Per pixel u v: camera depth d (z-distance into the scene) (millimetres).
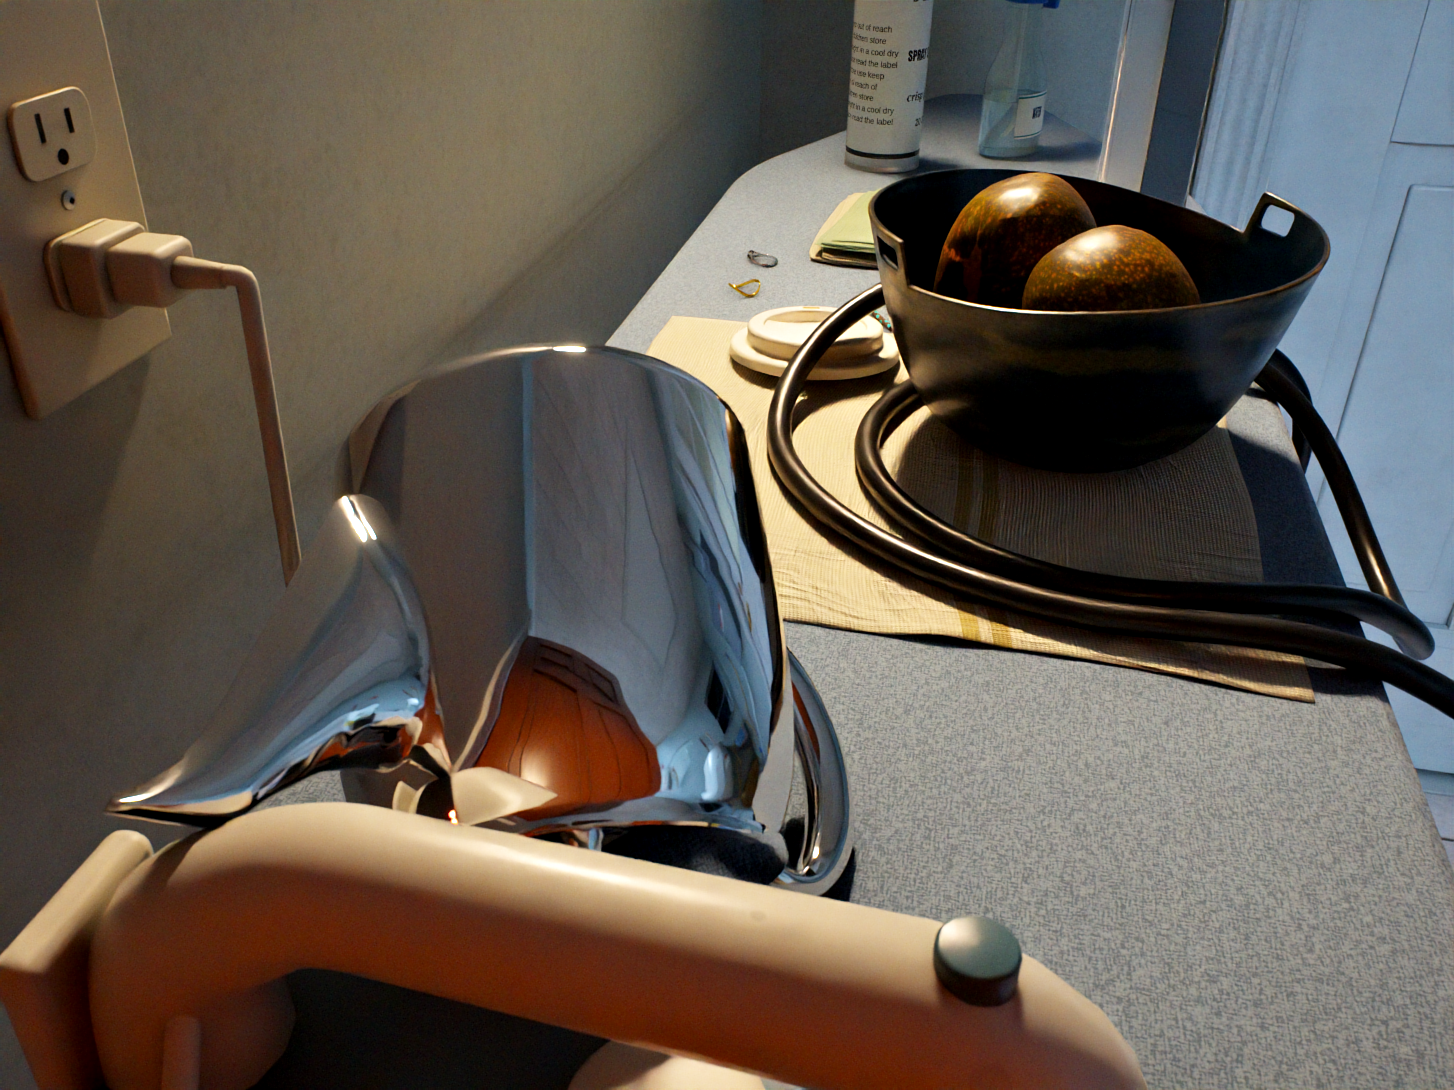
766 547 329
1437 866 388
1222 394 550
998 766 425
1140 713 450
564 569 279
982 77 1385
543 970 208
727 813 277
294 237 515
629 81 942
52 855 417
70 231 381
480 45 671
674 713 273
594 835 265
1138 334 509
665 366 321
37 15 359
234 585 503
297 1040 262
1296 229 592
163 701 467
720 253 883
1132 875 383
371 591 276
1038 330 519
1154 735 440
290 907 215
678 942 207
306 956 219
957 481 596
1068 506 578
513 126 730
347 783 290
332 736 256
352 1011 268
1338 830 401
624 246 982
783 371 680
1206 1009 341
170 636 466
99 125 389
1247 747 435
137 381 430
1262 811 408
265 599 528
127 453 429
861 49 1035
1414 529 1581
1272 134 1352
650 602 280
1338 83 1346
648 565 285
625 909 210
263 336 392
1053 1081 199
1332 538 1610
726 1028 204
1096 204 671
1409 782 422
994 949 202
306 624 267
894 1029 199
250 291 383
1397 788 418
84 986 247
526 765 263
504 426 297
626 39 922
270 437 406
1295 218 595
